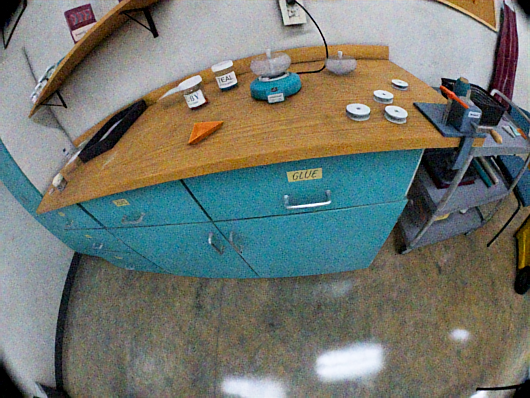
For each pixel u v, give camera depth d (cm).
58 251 115.8
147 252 79.1
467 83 21.2
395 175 38.2
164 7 42.5
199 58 62.1
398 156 34.1
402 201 45.2
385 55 55.2
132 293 111.1
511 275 49.7
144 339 88.1
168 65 62.7
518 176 37.9
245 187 42.8
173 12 45.1
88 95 64.9
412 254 91.0
